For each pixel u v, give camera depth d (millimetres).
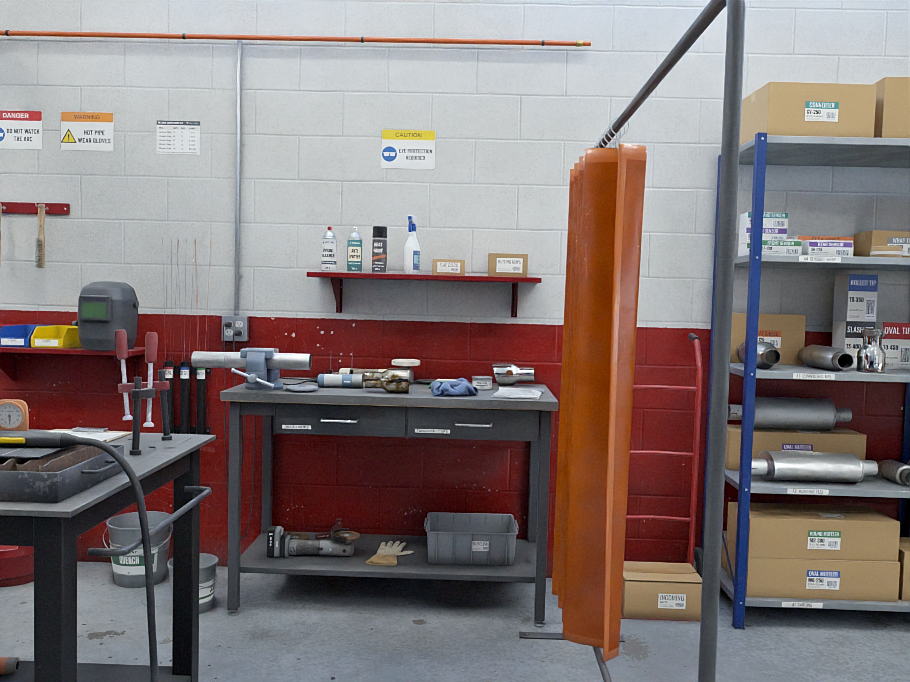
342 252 3590
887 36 3476
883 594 3136
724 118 1249
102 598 3267
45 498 1481
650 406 3591
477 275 3580
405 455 3633
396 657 2804
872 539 3136
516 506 3632
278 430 3082
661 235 3548
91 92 3581
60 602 1472
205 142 3579
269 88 3559
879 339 3129
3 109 3594
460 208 3565
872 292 3353
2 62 3584
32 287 3636
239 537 3132
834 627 3167
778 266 3406
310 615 3150
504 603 3327
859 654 2926
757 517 3145
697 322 3565
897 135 3108
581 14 3505
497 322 3589
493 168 3552
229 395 3029
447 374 3608
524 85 3528
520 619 3165
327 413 3074
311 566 3182
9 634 2907
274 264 3601
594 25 3506
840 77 3491
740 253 3407
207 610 3165
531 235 3564
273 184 3582
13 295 3640
